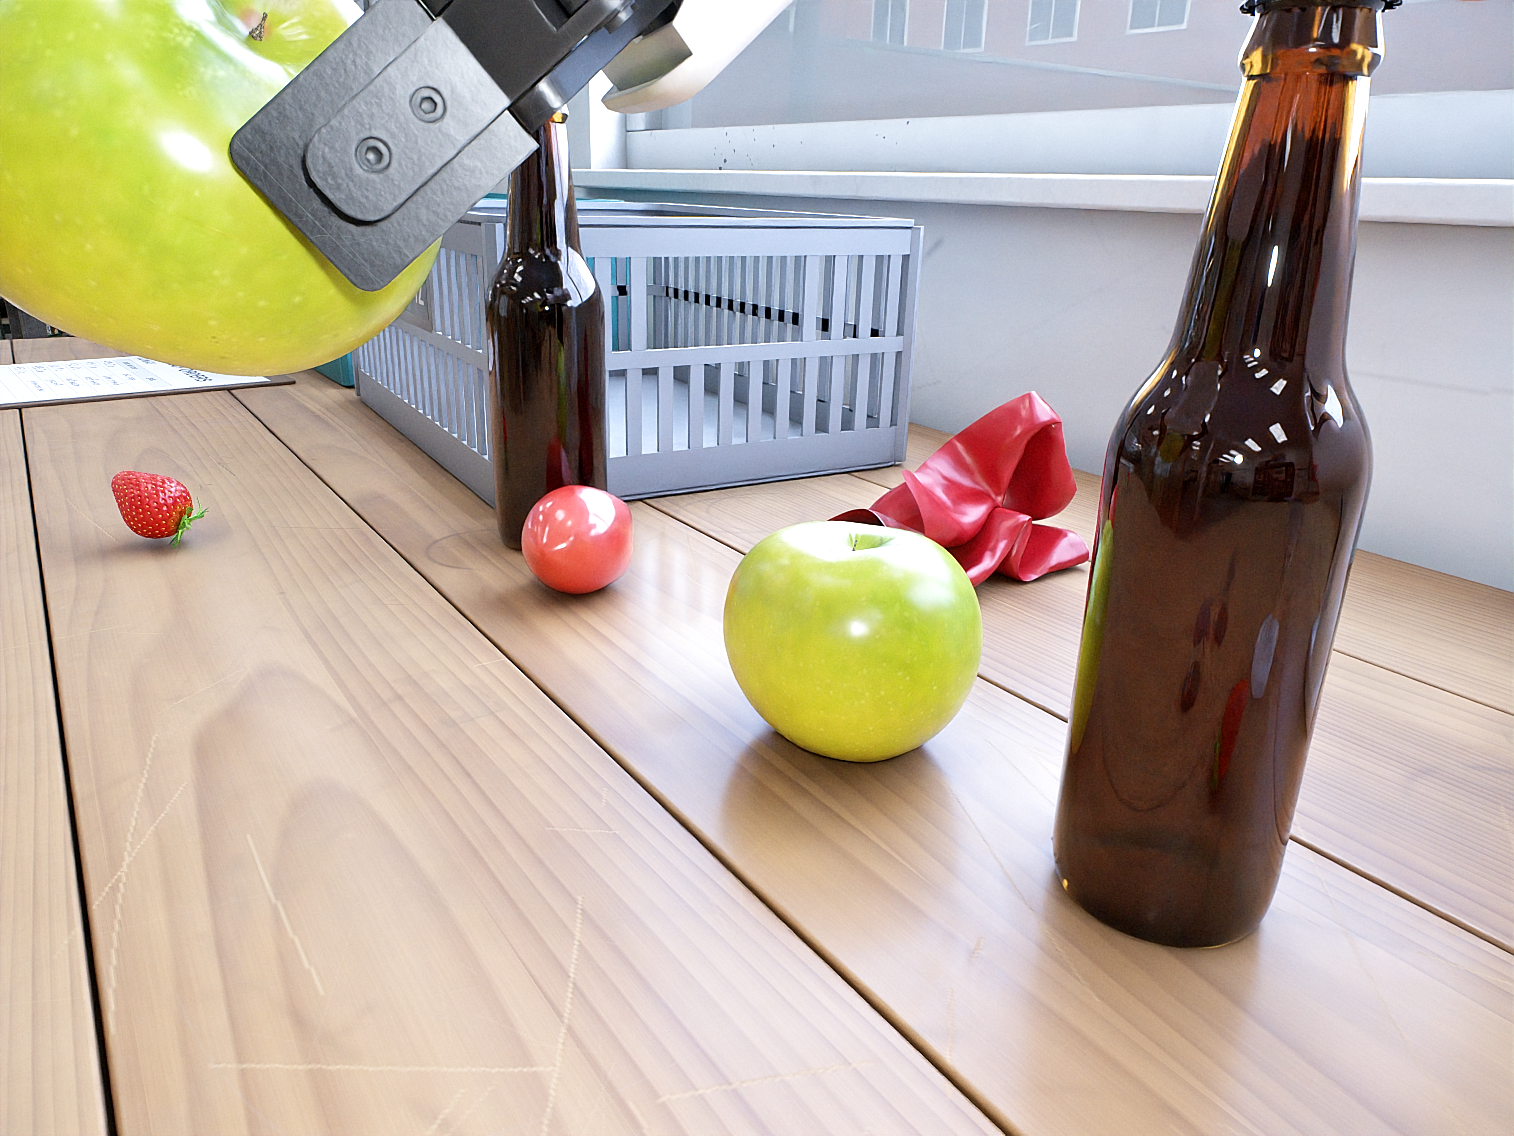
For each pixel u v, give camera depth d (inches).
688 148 50.14
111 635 18.01
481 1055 9.62
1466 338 22.67
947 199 32.81
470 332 24.86
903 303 28.96
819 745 14.00
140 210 6.86
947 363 35.59
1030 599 20.79
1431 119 24.28
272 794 13.55
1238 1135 9.03
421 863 12.28
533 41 6.49
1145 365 29.29
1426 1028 10.26
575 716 15.79
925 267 35.71
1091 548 23.89
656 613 19.59
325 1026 9.90
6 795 13.37
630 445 25.86
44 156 6.65
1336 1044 10.03
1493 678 17.90
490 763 14.42
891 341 28.91
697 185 44.29
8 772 13.87
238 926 11.17
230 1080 9.28
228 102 6.93
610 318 24.61
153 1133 8.75
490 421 24.55
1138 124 30.44
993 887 12.15
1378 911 11.93
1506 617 20.58
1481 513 22.98
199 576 20.72
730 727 15.56
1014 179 30.52
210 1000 10.17
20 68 6.52
